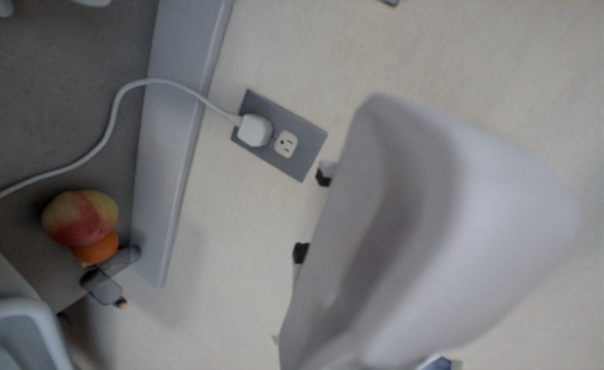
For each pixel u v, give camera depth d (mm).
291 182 296
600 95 169
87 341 880
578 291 226
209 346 518
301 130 262
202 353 544
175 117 295
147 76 287
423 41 201
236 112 286
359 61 224
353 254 80
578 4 154
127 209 386
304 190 294
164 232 386
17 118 186
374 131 72
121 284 558
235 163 313
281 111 262
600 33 155
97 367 995
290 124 264
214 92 286
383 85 225
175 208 362
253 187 317
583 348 244
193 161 336
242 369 508
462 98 207
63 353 163
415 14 196
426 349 52
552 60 174
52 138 224
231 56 263
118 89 264
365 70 225
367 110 77
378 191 68
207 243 389
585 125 180
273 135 274
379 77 223
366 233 75
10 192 204
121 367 840
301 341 113
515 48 180
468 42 190
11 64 163
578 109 178
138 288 533
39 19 164
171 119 298
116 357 811
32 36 166
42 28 170
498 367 293
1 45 150
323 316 96
